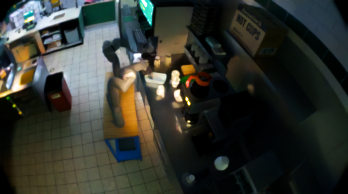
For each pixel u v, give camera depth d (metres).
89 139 2.447
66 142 2.325
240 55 1.513
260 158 0.998
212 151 1.641
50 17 3.118
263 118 1.384
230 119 1.231
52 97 2.282
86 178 2.053
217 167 1.532
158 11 1.860
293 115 0.774
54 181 1.874
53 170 1.979
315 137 0.851
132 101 1.898
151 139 2.626
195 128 1.817
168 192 2.141
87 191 1.933
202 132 1.797
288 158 1.119
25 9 3.131
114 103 1.375
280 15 0.945
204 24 1.627
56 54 3.559
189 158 1.600
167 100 1.997
